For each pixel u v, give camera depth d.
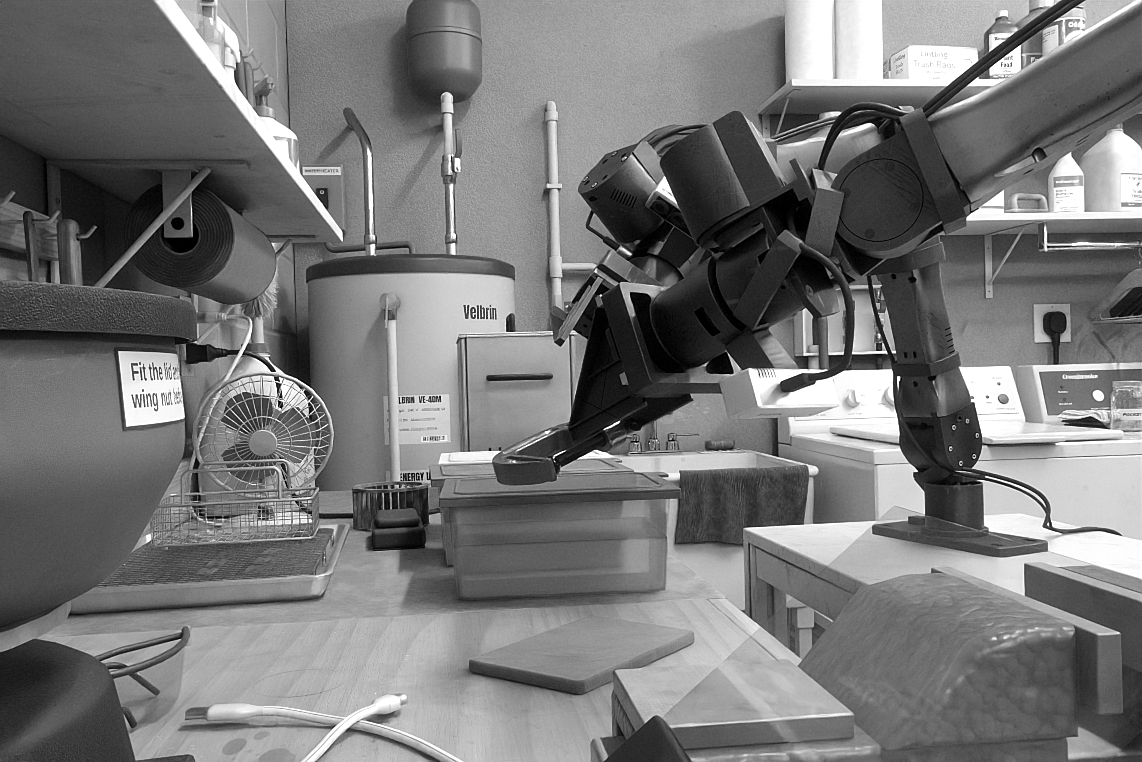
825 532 1.219
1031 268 3.105
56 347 0.295
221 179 1.189
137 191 1.252
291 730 0.606
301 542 1.146
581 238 2.935
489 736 0.586
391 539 1.215
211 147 1.024
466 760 0.551
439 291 2.330
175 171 1.116
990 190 0.577
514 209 2.910
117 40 0.698
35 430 0.286
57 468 0.291
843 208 0.604
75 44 0.705
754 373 0.599
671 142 2.860
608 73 2.939
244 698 0.669
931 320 1.077
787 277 0.612
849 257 0.632
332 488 2.384
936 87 2.758
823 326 2.915
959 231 2.988
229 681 0.708
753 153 0.616
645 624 0.794
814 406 0.635
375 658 0.754
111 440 0.311
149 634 0.846
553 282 2.880
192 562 1.044
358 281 2.326
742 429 3.000
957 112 0.574
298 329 2.840
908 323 1.088
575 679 0.659
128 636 0.842
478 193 2.897
